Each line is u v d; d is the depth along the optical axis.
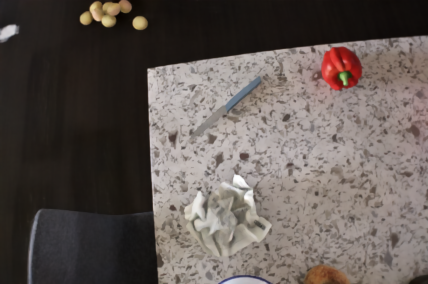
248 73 0.833
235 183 0.749
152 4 2.055
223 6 1.982
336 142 0.758
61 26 2.109
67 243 0.768
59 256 0.739
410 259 0.664
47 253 0.707
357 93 0.783
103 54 1.996
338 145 0.755
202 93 0.834
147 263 0.988
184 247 0.737
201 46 1.922
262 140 0.782
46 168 1.837
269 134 0.784
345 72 0.739
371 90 0.781
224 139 0.794
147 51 1.960
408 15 1.818
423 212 0.687
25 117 1.951
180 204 0.765
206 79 0.843
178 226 0.752
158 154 0.805
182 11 2.009
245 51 1.878
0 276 1.695
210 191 0.765
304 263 0.695
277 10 1.929
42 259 0.692
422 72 0.776
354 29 1.834
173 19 2.001
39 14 2.173
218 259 0.721
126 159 1.790
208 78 0.843
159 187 0.782
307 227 0.715
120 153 1.804
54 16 2.145
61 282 0.729
